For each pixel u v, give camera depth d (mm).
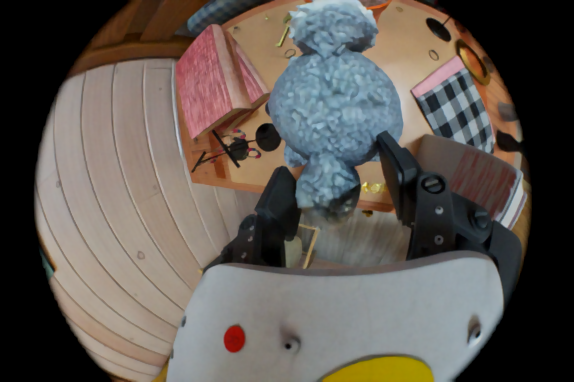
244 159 314
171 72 293
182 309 462
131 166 280
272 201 75
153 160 354
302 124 62
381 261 835
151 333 258
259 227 69
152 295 334
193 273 550
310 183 78
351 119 54
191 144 385
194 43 125
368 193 234
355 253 906
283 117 67
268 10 119
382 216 709
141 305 272
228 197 738
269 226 72
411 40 64
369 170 216
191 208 536
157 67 230
